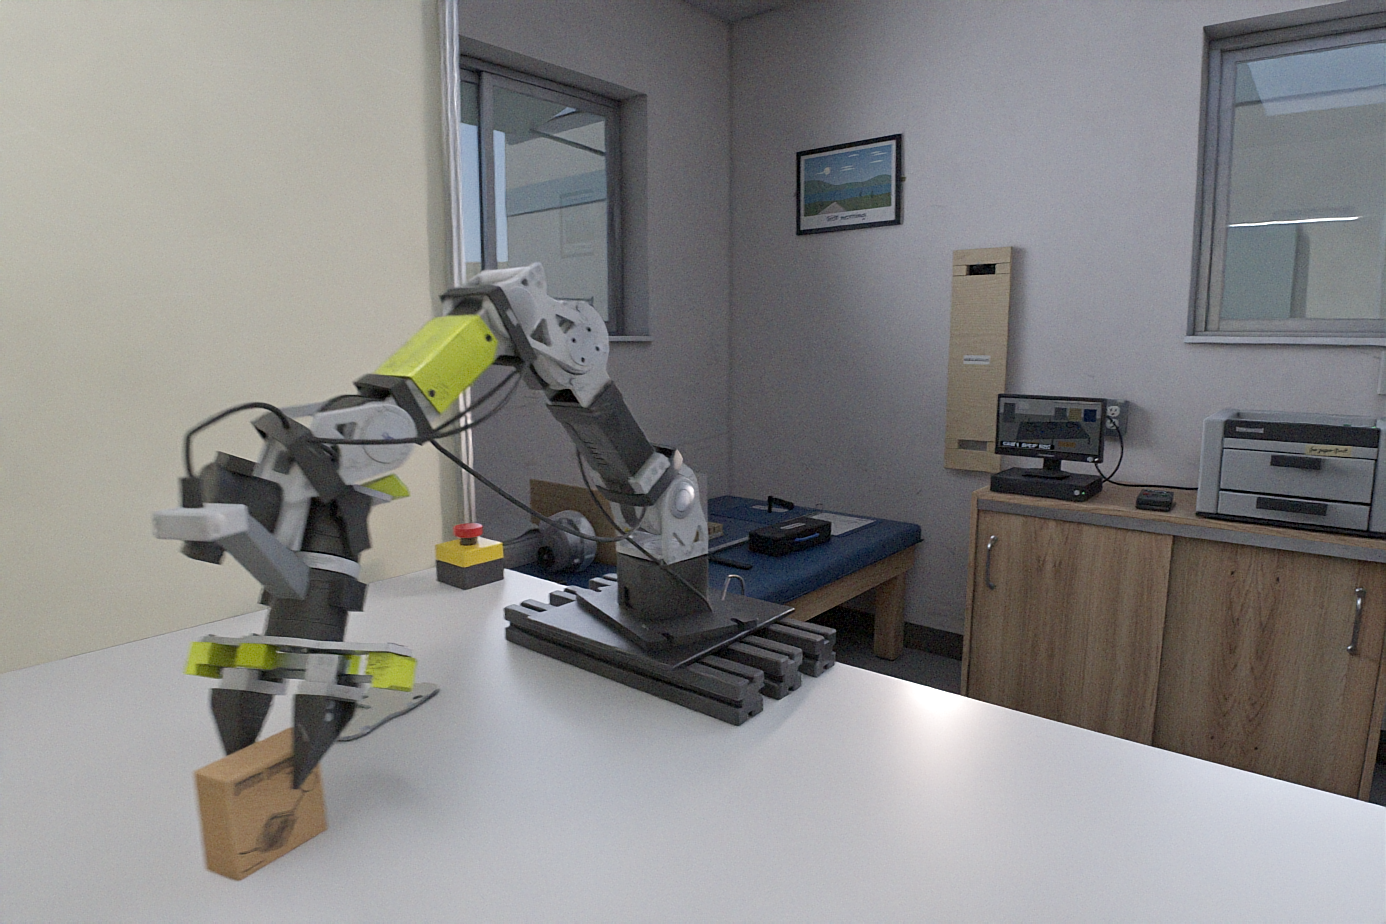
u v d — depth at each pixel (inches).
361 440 20.96
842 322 119.74
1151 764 24.56
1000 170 102.11
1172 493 82.69
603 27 106.38
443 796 23.25
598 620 32.93
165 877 19.29
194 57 34.70
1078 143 95.63
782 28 120.31
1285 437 70.81
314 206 39.71
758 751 25.89
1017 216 101.45
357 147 41.12
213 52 35.29
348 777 24.20
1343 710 70.59
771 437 130.59
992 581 90.45
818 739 26.64
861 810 22.50
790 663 29.84
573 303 27.43
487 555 43.68
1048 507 85.06
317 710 20.00
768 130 124.14
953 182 106.31
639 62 112.07
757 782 24.04
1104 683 83.57
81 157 31.82
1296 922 17.39
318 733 20.00
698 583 32.72
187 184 35.09
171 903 18.36
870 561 101.38
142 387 34.50
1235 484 73.74
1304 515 70.35
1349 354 80.69
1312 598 71.42
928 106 107.22
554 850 20.76
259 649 20.95
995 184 102.75
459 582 42.95
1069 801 22.69
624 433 29.58
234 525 18.13
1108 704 83.51
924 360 112.02
